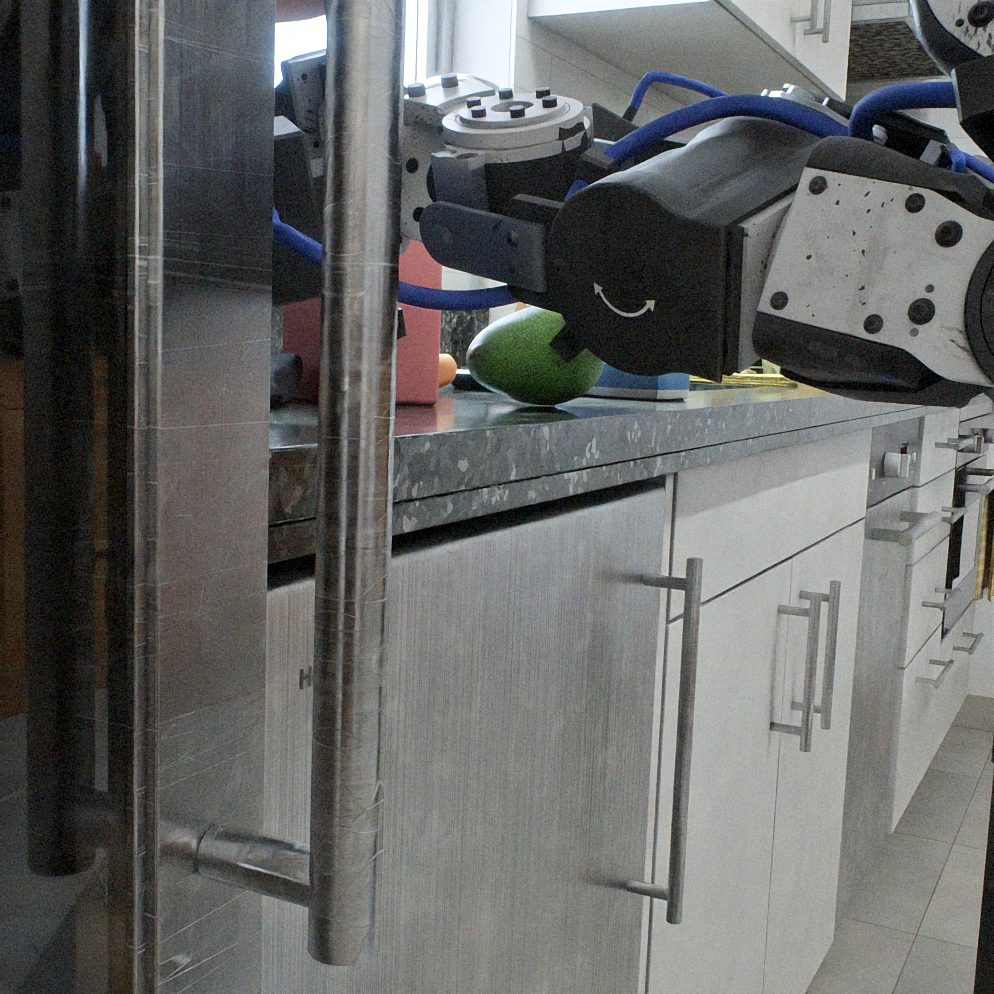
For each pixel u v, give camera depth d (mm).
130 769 370
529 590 760
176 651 375
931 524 1933
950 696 2812
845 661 1684
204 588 383
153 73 348
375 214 343
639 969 1030
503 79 1963
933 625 2446
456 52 1996
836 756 1688
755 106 429
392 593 618
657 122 439
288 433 551
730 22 1962
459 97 484
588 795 878
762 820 1351
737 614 1188
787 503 1321
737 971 1314
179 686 377
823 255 365
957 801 2729
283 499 487
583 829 876
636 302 407
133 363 355
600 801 900
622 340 418
